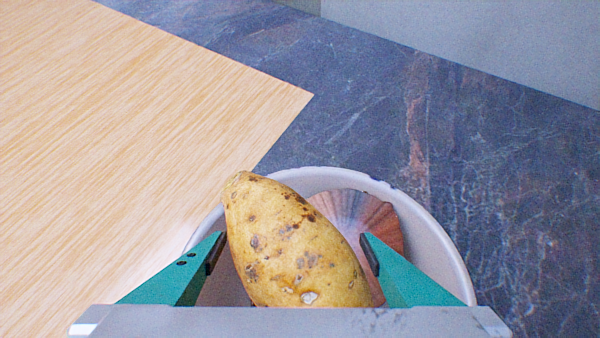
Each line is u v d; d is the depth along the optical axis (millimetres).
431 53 565
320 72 503
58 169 420
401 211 268
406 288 111
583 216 366
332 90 482
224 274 285
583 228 358
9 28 588
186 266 124
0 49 556
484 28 492
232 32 563
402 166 408
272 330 70
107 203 392
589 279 330
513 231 359
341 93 478
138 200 393
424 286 112
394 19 556
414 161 411
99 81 506
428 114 452
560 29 443
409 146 424
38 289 340
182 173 411
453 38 527
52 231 374
